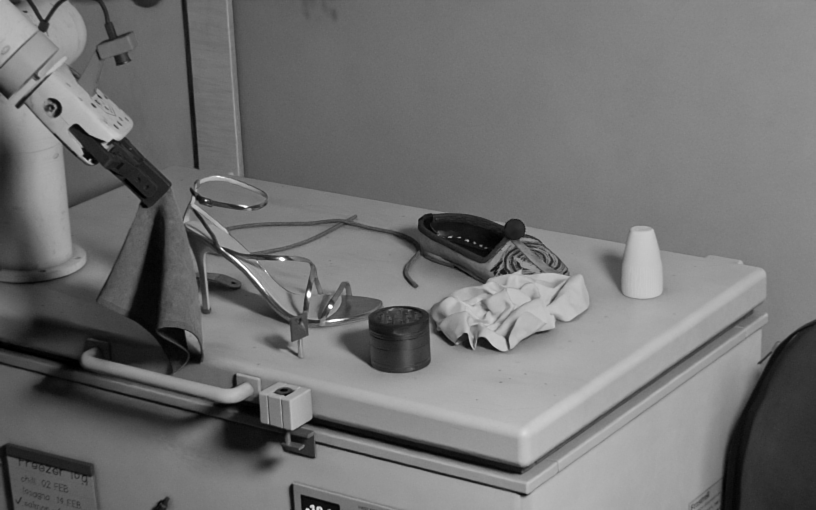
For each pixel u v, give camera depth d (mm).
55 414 2610
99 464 2593
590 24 2779
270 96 3106
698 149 2746
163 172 3073
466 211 2975
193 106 3189
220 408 2452
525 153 2893
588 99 2814
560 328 2472
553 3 2800
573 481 2321
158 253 2426
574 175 2861
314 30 3027
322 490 2400
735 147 2715
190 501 2525
